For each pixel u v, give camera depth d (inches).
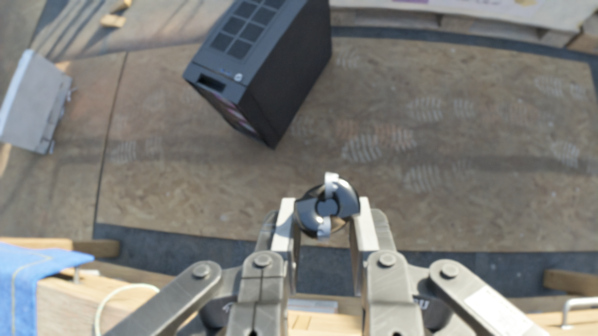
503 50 45.69
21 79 43.44
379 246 4.05
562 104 42.60
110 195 51.43
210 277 3.42
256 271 3.49
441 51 47.23
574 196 39.98
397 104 46.79
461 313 2.78
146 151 51.67
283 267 3.69
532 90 43.83
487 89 45.05
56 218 52.67
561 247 39.11
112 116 54.68
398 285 3.13
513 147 42.94
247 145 49.05
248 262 3.64
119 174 51.83
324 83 49.05
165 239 48.85
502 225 41.35
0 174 57.64
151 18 57.76
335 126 47.56
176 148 50.84
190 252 47.87
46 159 55.55
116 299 14.46
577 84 42.64
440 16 45.76
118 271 39.98
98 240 46.41
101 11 61.08
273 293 3.17
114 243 48.51
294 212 4.12
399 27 49.12
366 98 47.62
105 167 52.58
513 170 42.36
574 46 42.84
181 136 51.09
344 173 46.19
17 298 14.21
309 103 48.82
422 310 3.28
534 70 44.29
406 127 46.00
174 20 56.58
